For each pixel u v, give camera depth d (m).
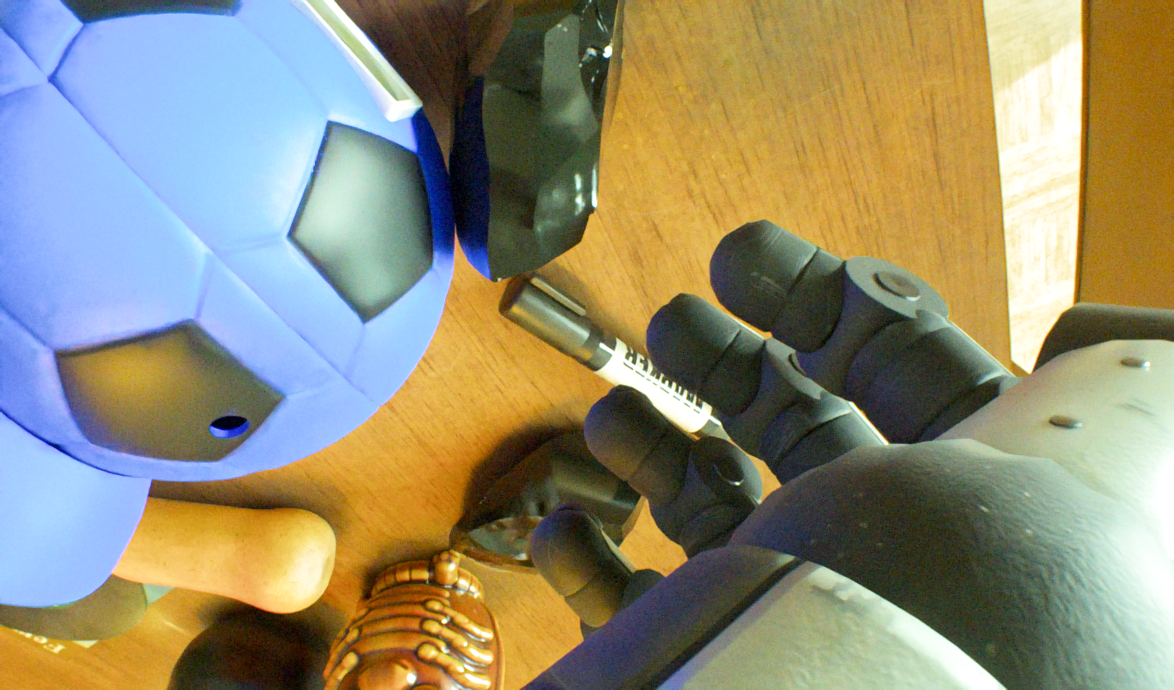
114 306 0.122
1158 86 0.252
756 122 0.248
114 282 0.120
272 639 0.411
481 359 0.315
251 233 0.130
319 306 0.144
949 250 0.287
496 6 0.163
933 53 0.233
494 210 0.161
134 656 0.482
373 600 0.388
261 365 0.141
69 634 0.444
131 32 0.121
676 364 0.141
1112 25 0.262
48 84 0.115
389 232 0.154
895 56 0.234
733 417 0.143
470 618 0.381
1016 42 0.911
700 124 0.248
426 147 0.173
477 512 0.325
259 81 0.130
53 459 0.148
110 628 0.438
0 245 0.115
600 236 0.277
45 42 0.117
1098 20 0.269
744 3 0.222
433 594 0.385
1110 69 0.274
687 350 0.139
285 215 0.133
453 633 0.360
